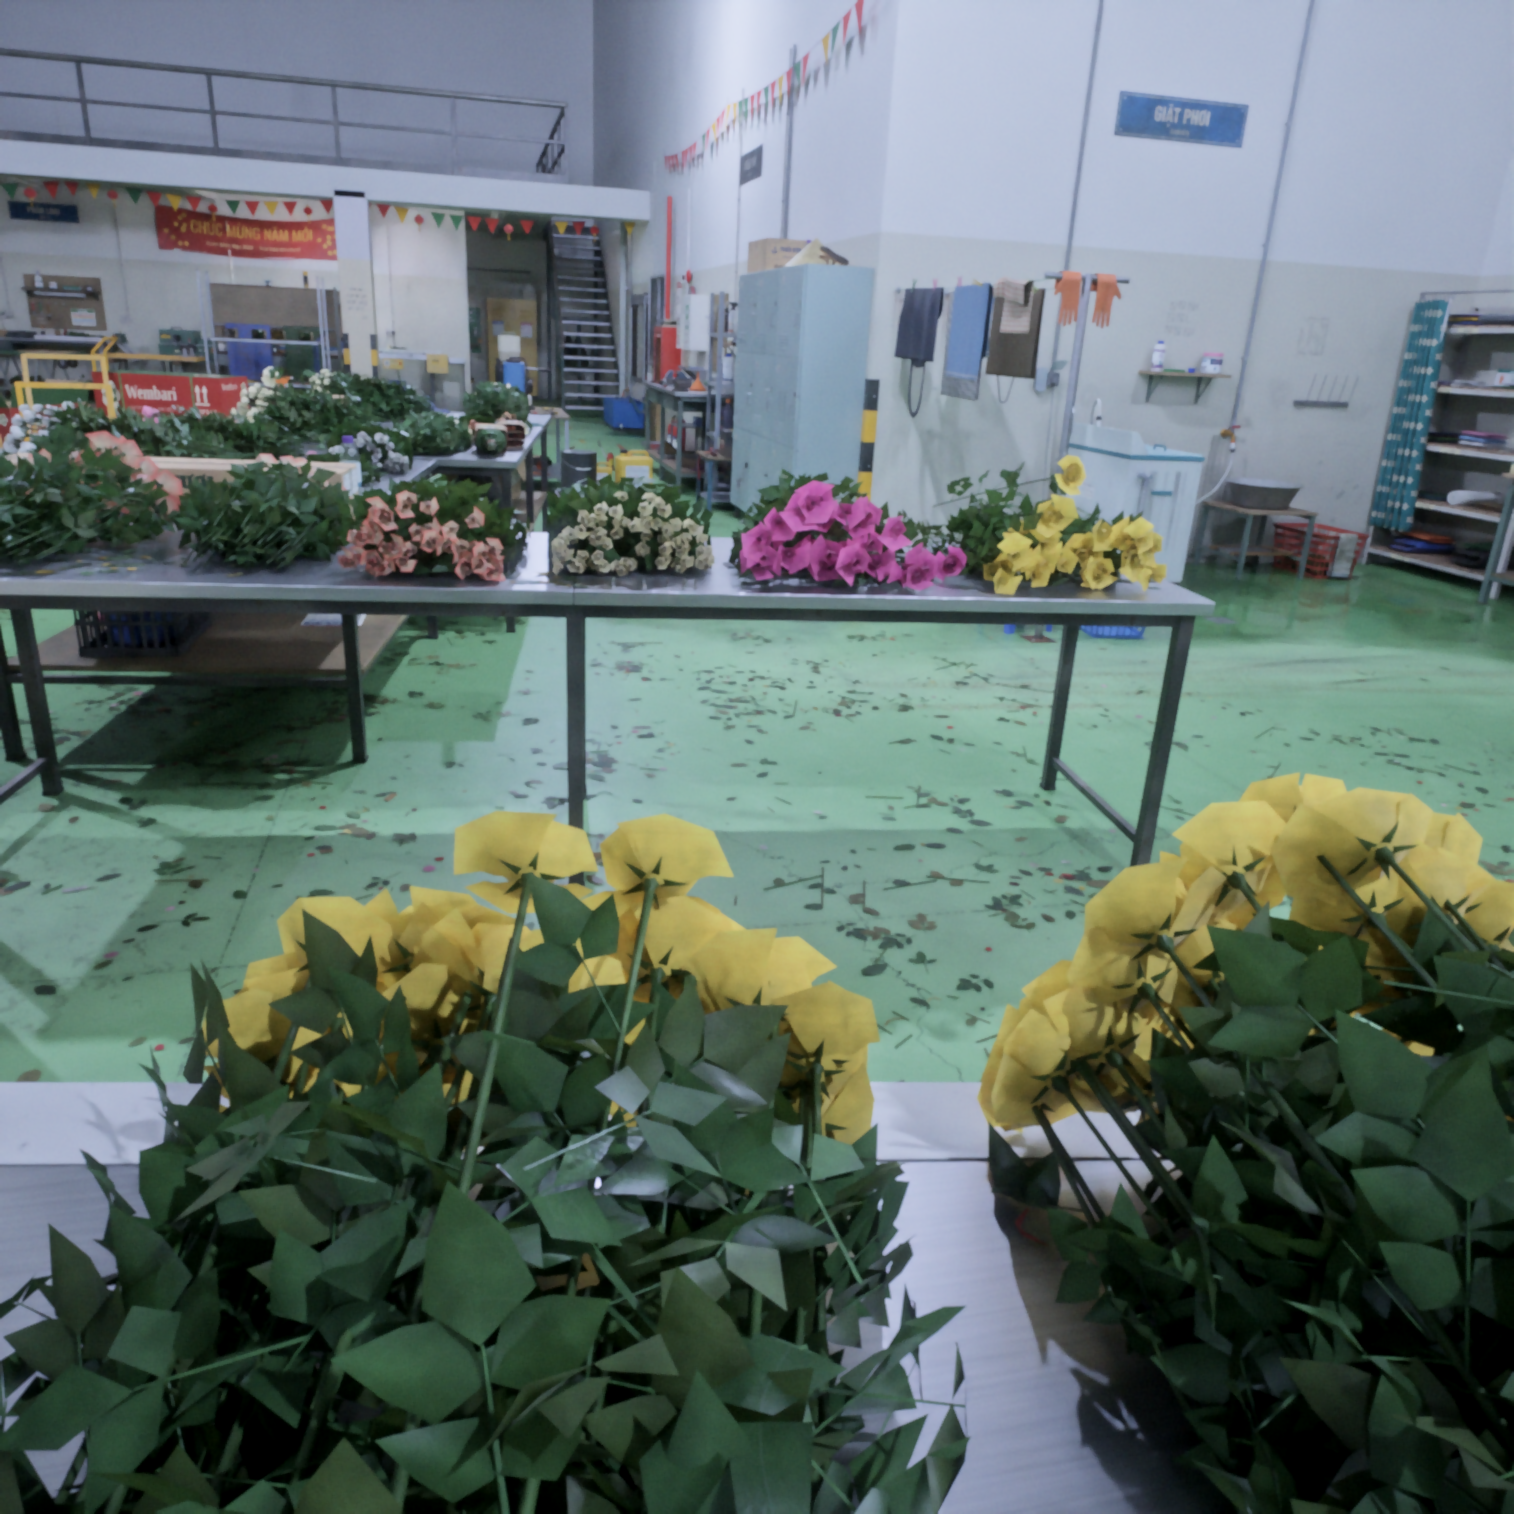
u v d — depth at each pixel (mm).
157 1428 402
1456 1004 556
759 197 9615
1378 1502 446
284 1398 455
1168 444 7791
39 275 16679
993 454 7524
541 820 670
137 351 17323
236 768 3631
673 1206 595
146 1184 537
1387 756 4297
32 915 2712
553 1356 393
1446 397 8166
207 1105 667
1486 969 554
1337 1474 469
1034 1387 616
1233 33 6941
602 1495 405
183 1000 2410
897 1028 2438
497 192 14656
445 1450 387
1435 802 3864
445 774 3678
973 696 4777
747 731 4218
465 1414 434
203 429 4458
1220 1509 556
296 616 4298
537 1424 388
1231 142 7164
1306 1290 562
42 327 16808
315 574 2678
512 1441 389
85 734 3859
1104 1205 750
